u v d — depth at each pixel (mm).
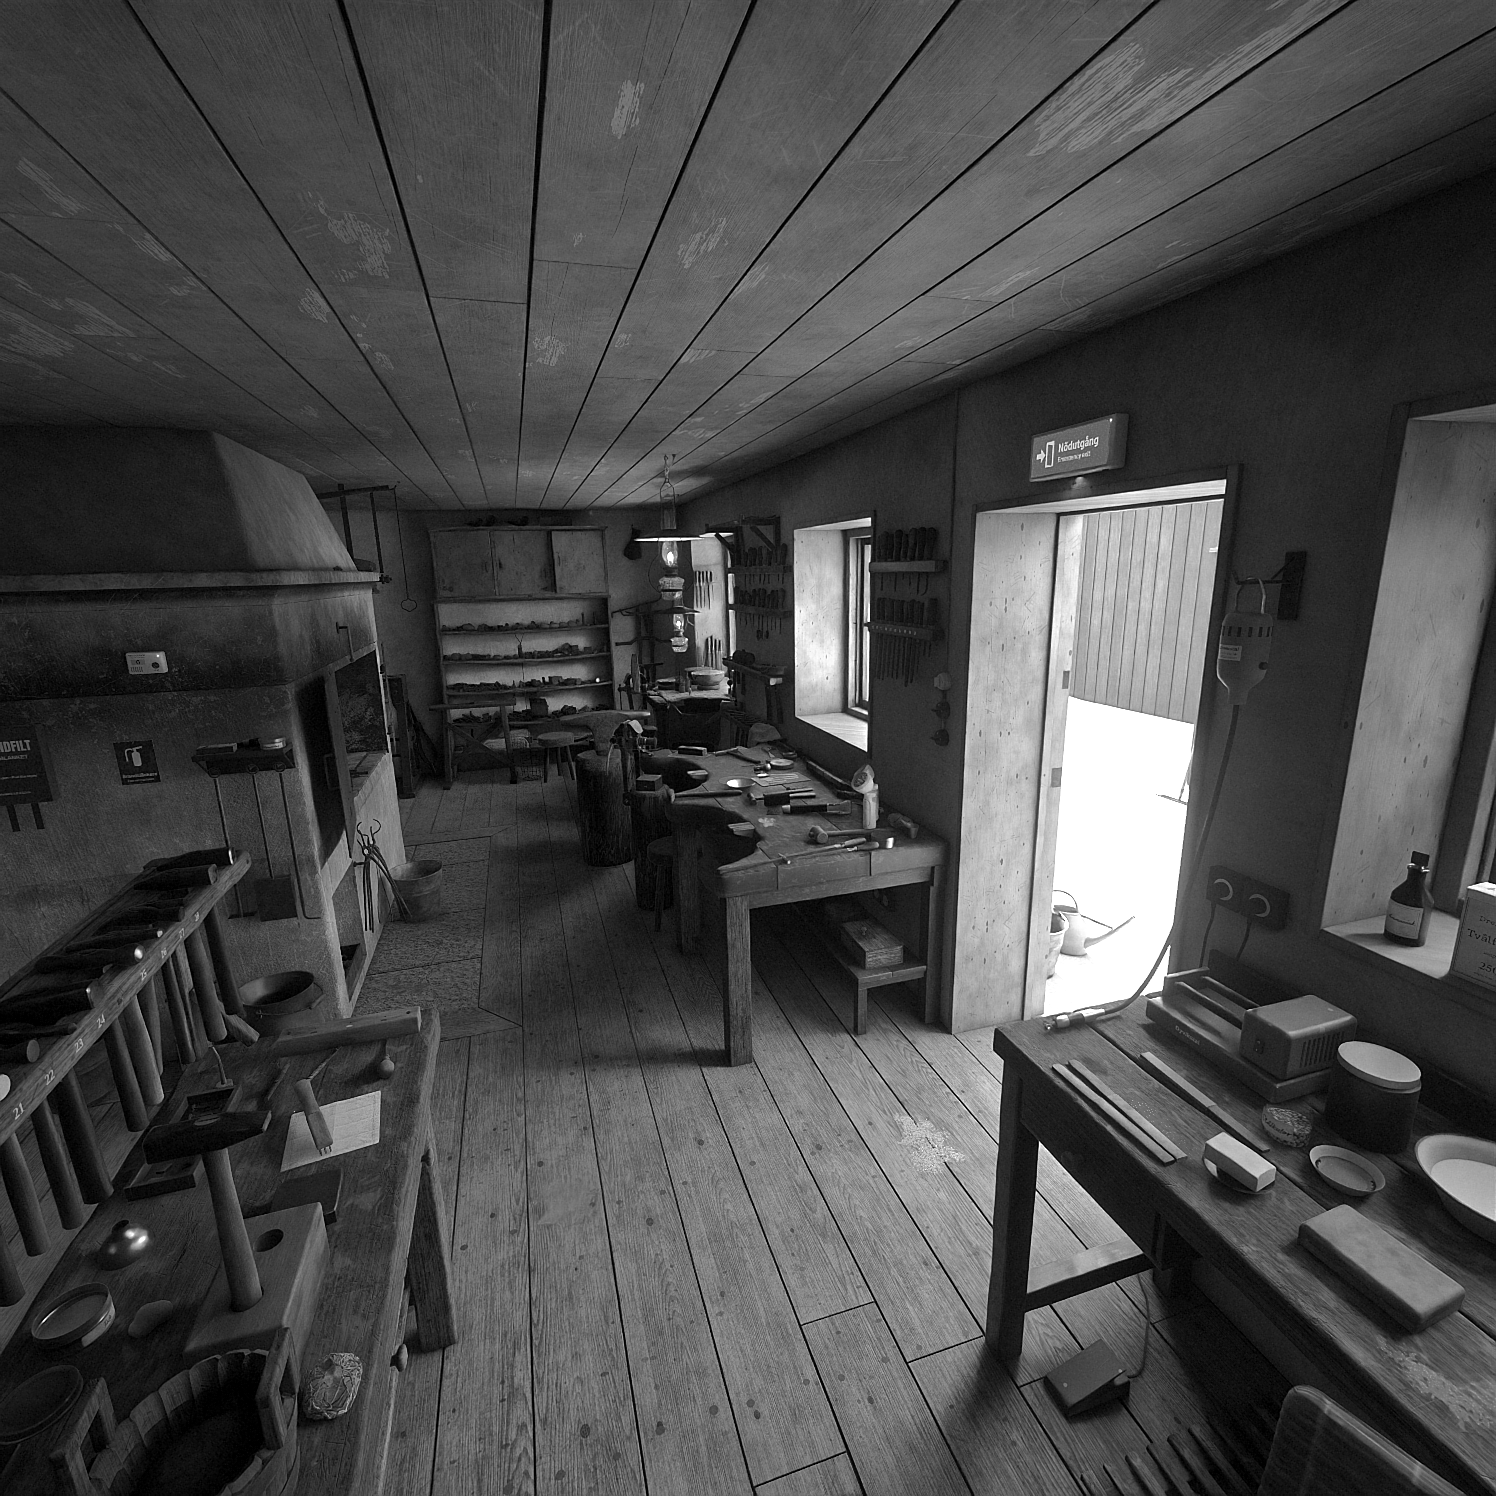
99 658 2612
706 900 4296
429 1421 1678
